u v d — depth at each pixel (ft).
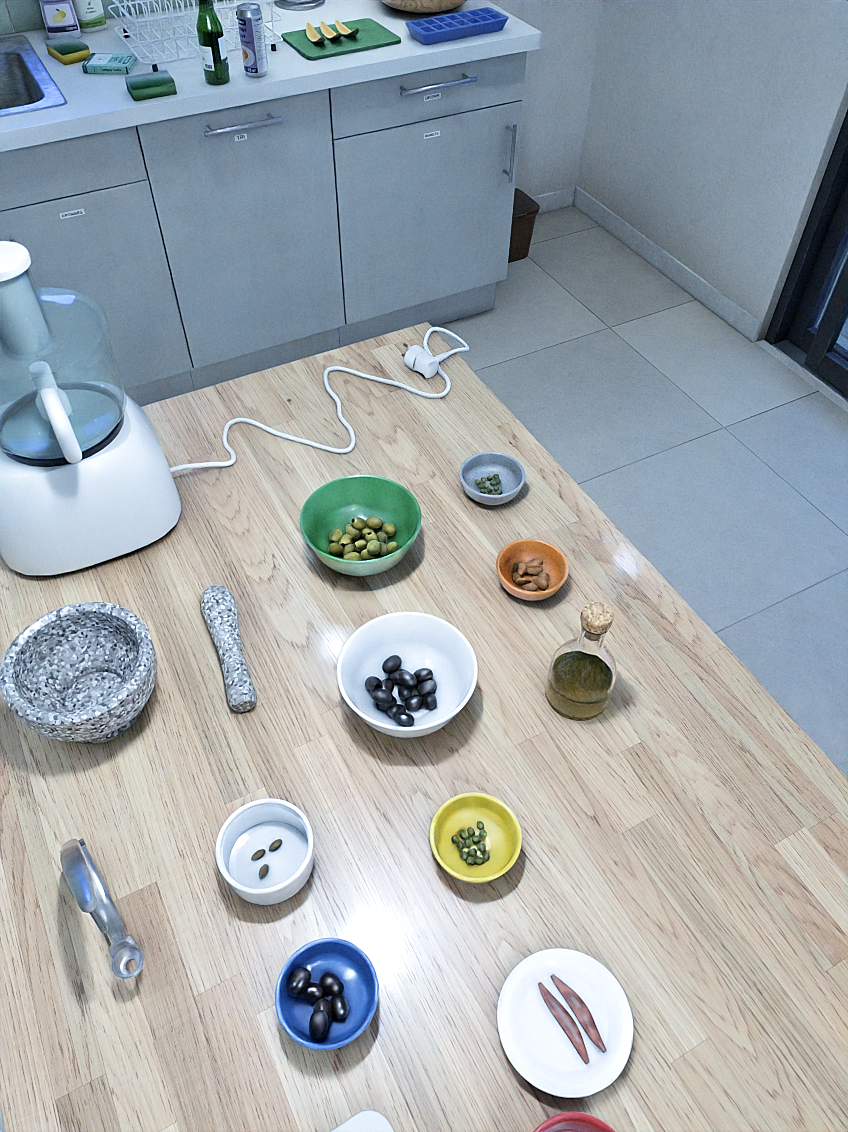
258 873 2.653
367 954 2.540
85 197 6.843
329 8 7.929
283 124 7.197
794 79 8.065
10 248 2.725
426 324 4.644
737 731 3.043
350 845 2.756
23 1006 2.436
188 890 2.656
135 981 2.483
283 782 2.895
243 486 3.816
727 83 8.762
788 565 7.516
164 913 2.609
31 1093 2.297
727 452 8.467
